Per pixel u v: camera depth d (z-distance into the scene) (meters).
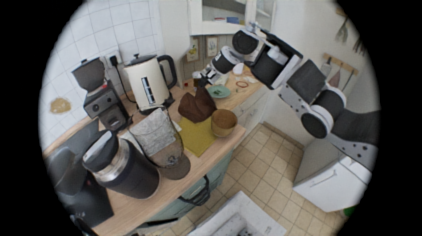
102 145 0.130
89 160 0.103
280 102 1.209
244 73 0.895
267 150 1.265
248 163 1.160
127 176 0.134
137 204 0.192
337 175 0.422
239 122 0.856
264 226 0.397
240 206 0.501
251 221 0.430
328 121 0.108
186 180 0.251
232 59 0.227
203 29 0.382
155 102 0.407
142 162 0.179
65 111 0.281
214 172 0.467
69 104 0.291
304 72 0.127
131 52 0.441
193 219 0.752
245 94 0.645
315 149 0.861
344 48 0.409
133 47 0.434
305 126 0.158
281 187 0.914
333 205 0.465
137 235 0.183
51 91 0.188
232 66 0.248
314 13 0.445
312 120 0.131
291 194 0.836
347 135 0.084
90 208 0.141
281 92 0.173
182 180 0.250
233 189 0.960
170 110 0.449
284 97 0.174
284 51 0.175
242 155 1.238
